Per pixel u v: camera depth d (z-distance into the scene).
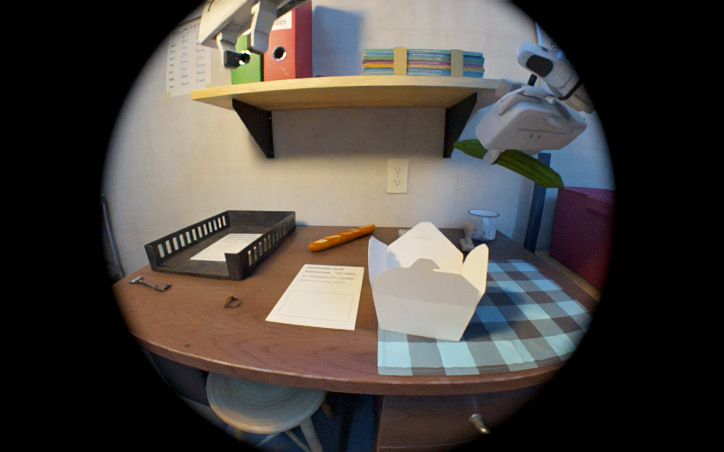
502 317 0.335
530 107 0.242
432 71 0.477
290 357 0.273
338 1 0.636
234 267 0.437
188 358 0.261
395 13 0.634
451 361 0.263
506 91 0.299
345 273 0.481
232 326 0.321
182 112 0.756
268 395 0.470
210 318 0.334
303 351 0.283
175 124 0.769
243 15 0.217
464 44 0.641
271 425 0.400
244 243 0.632
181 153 0.795
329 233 0.732
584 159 0.687
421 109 0.700
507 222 0.765
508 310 0.350
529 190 0.732
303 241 0.664
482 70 0.471
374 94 0.549
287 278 0.463
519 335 0.294
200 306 0.361
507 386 0.233
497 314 0.343
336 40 0.668
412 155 0.737
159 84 0.735
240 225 0.784
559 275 0.445
